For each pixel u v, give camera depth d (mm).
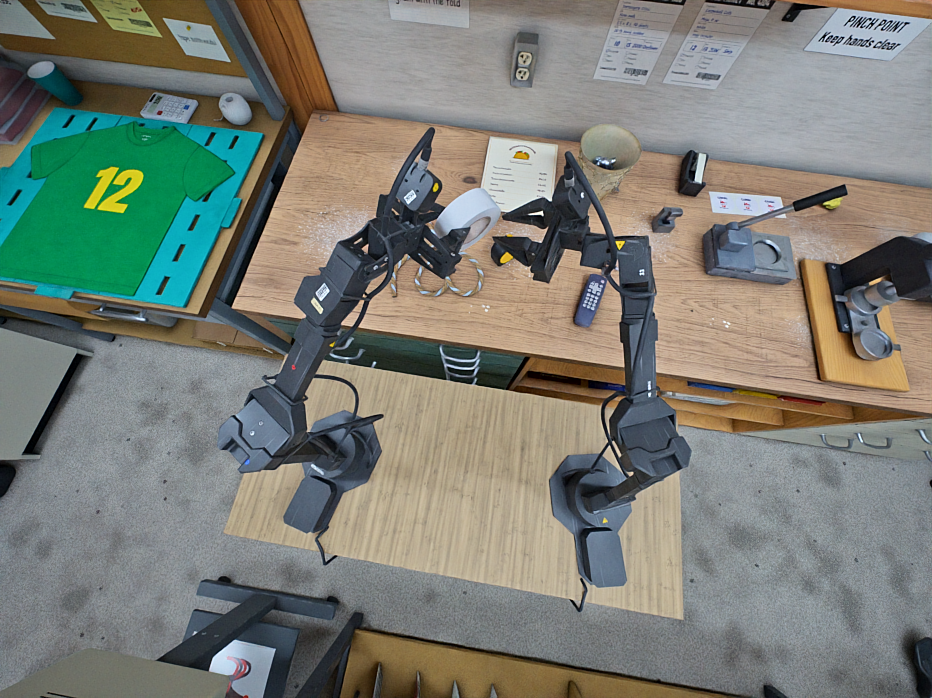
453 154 1069
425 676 1264
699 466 1632
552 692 1253
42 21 956
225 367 1757
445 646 1301
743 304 916
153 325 1646
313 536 864
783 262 897
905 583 1486
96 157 1027
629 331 502
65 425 1655
